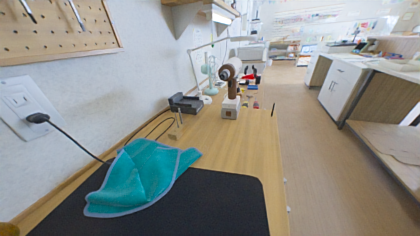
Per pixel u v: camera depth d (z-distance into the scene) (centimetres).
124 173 33.7
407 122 174.6
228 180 31.0
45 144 29.4
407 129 140.4
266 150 38.6
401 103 144.2
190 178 32.2
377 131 139.9
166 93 65.8
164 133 49.6
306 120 195.5
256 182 30.0
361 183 111.5
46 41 26.1
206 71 86.2
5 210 25.6
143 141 45.9
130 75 46.3
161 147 42.0
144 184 31.2
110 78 40.3
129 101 47.3
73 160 34.5
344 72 171.8
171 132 45.4
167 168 34.3
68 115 32.4
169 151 40.9
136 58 47.6
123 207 27.2
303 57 471.2
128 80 45.9
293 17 562.3
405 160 108.2
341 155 137.4
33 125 27.0
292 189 111.5
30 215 27.9
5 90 23.5
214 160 36.9
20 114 25.3
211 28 107.4
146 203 26.4
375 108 154.4
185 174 33.2
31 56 24.3
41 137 28.7
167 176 31.5
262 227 23.0
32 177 28.3
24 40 23.7
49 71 28.5
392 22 180.2
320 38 430.3
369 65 133.8
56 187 31.9
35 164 28.4
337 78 185.4
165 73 63.1
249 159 36.3
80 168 36.2
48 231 24.8
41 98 27.6
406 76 98.4
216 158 37.4
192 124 53.5
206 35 100.3
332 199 102.7
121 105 44.7
